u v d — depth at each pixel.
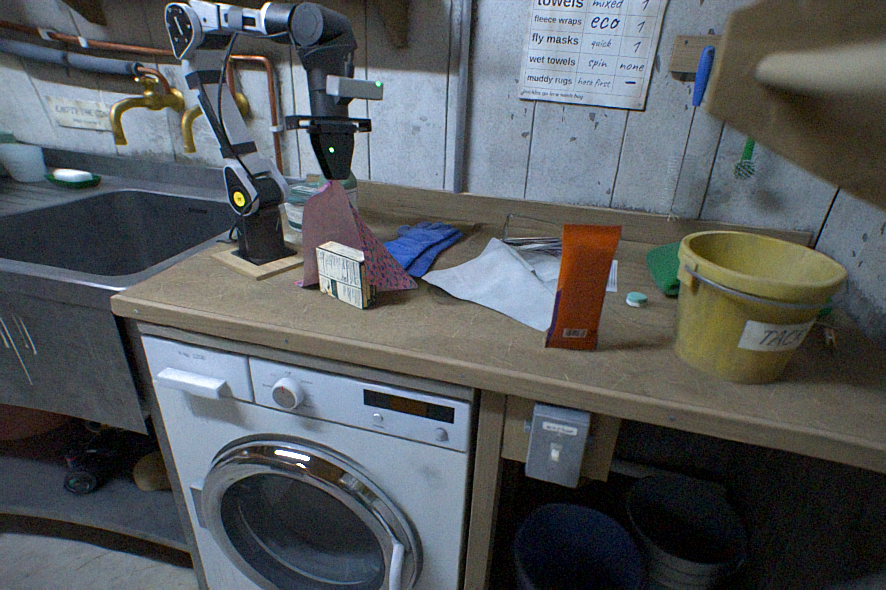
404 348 0.746
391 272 0.867
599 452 0.746
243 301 0.854
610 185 1.190
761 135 0.431
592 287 0.700
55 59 1.371
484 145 1.228
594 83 1.102
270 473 0.897
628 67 1.071
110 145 1.522
